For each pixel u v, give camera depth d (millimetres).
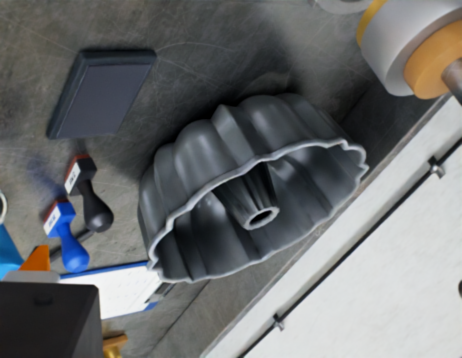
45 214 780
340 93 868
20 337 191
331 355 1096
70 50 586
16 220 762
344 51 791
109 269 968
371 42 455
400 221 965
